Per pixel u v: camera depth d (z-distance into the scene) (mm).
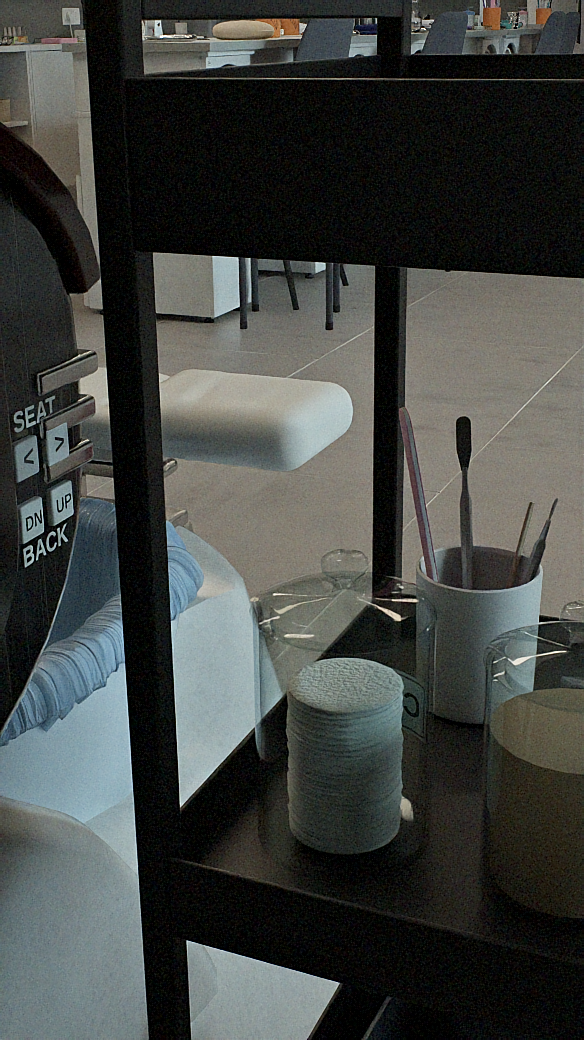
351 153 453
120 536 543
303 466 2691
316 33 3915
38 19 7037
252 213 475
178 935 605
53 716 946
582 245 432
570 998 531
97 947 870
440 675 758
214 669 1179
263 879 627
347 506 2467
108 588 1255
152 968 617
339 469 2670
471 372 3390
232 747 1189
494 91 427
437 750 736
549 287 4444
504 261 444
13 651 584
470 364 3468
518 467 2669
